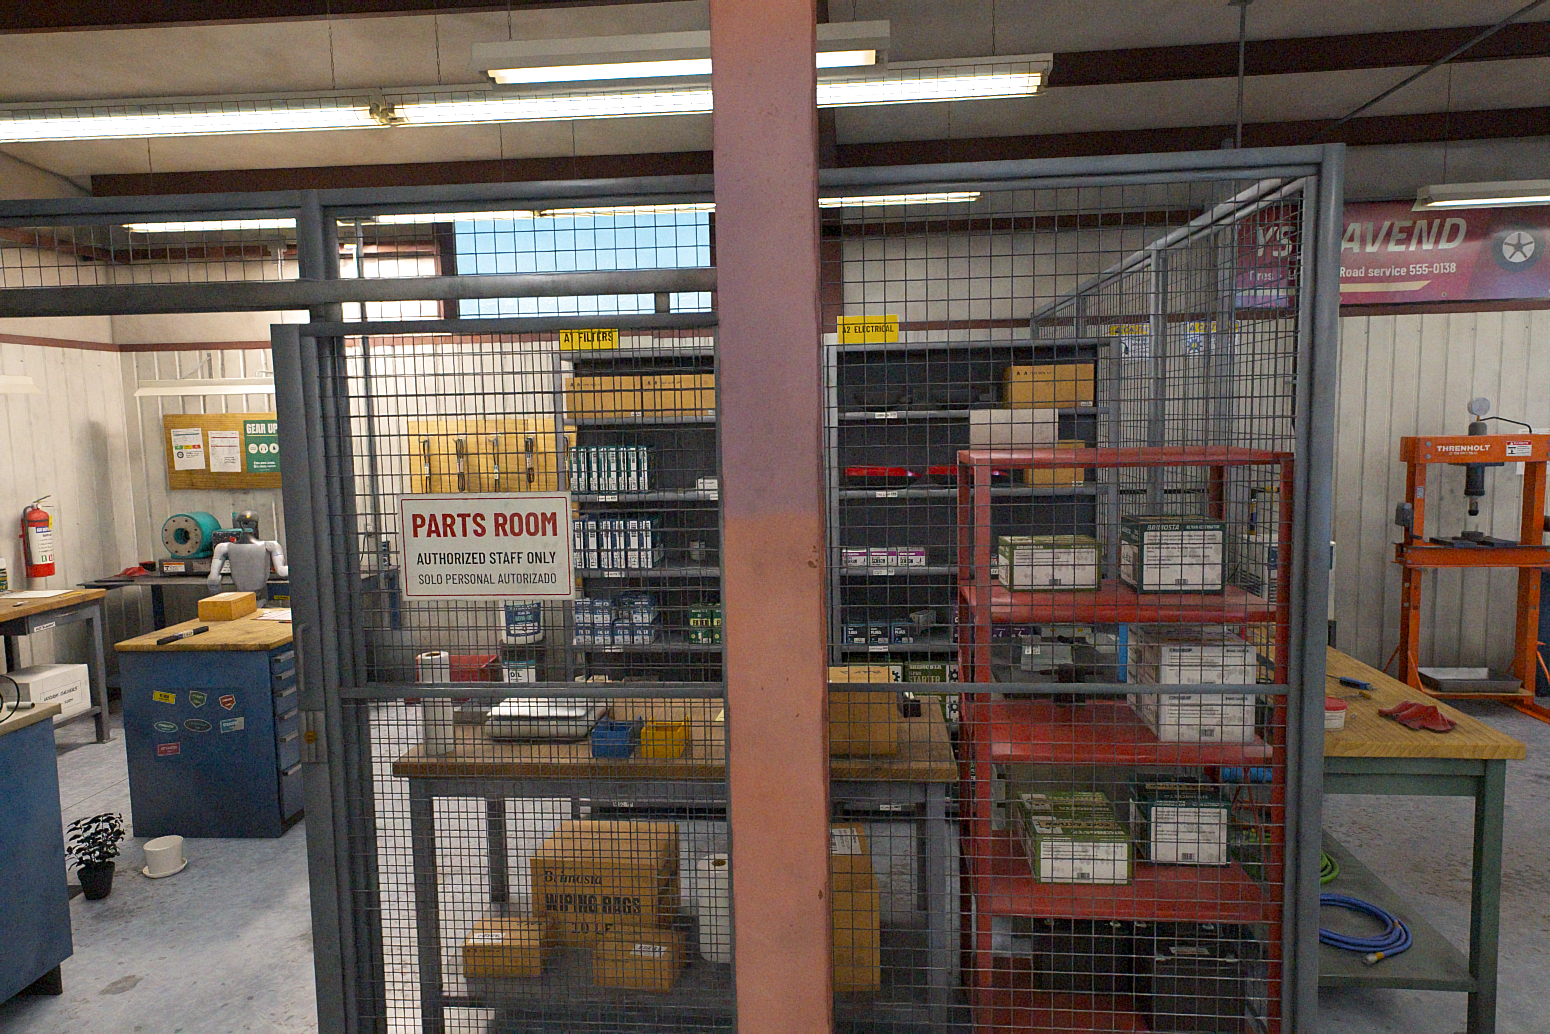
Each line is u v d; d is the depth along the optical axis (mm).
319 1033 2728
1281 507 2489
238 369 6809
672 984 2881
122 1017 3160
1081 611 2564
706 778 2576
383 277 2575
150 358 6855
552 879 3097
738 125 1973
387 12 4411
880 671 2921
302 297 2515
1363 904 3221
